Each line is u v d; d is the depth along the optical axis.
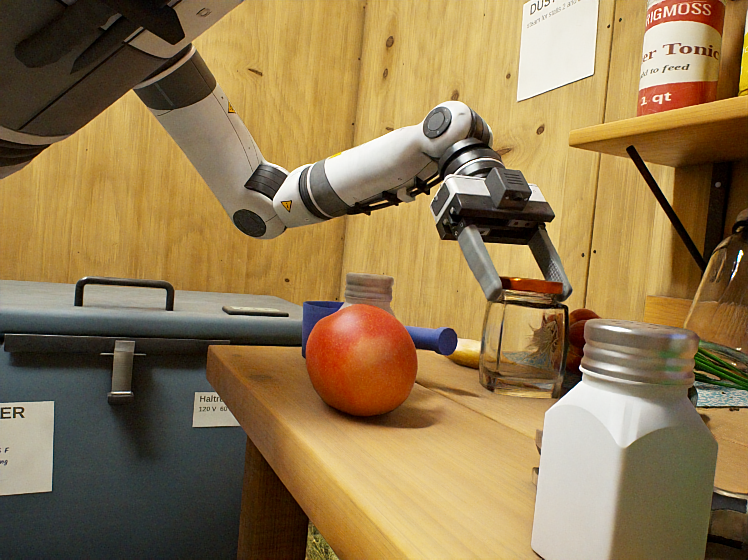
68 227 1.777
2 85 0.141
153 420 1.232
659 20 0.778
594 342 0.231
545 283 0.554
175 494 1.259
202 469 1.277
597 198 1.058
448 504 0.294
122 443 1.212
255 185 0.840
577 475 0.229
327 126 2.060
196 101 0.759
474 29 1.451
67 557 1.187
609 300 1.018
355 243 2.024
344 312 0.434
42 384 1.149
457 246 1.455
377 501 0.290
